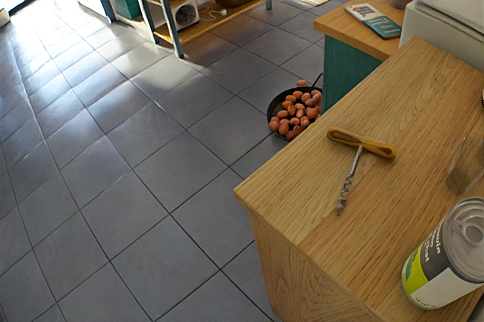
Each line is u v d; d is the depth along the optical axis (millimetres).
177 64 1983
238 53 1970
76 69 2175
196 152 1516
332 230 329
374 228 323
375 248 309
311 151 397
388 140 392
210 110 1678
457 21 479
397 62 487
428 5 506
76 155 1612
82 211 1383
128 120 1719
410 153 375
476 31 457
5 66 2562
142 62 2064
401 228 317
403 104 427
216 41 2094
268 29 2116
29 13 3513
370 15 757
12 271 1201
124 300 1104
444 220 211
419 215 322
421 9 523
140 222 1317
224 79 1823
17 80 2297
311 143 404
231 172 1422
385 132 400
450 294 207
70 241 1288
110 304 1095
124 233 1291
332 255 312
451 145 372
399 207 333
